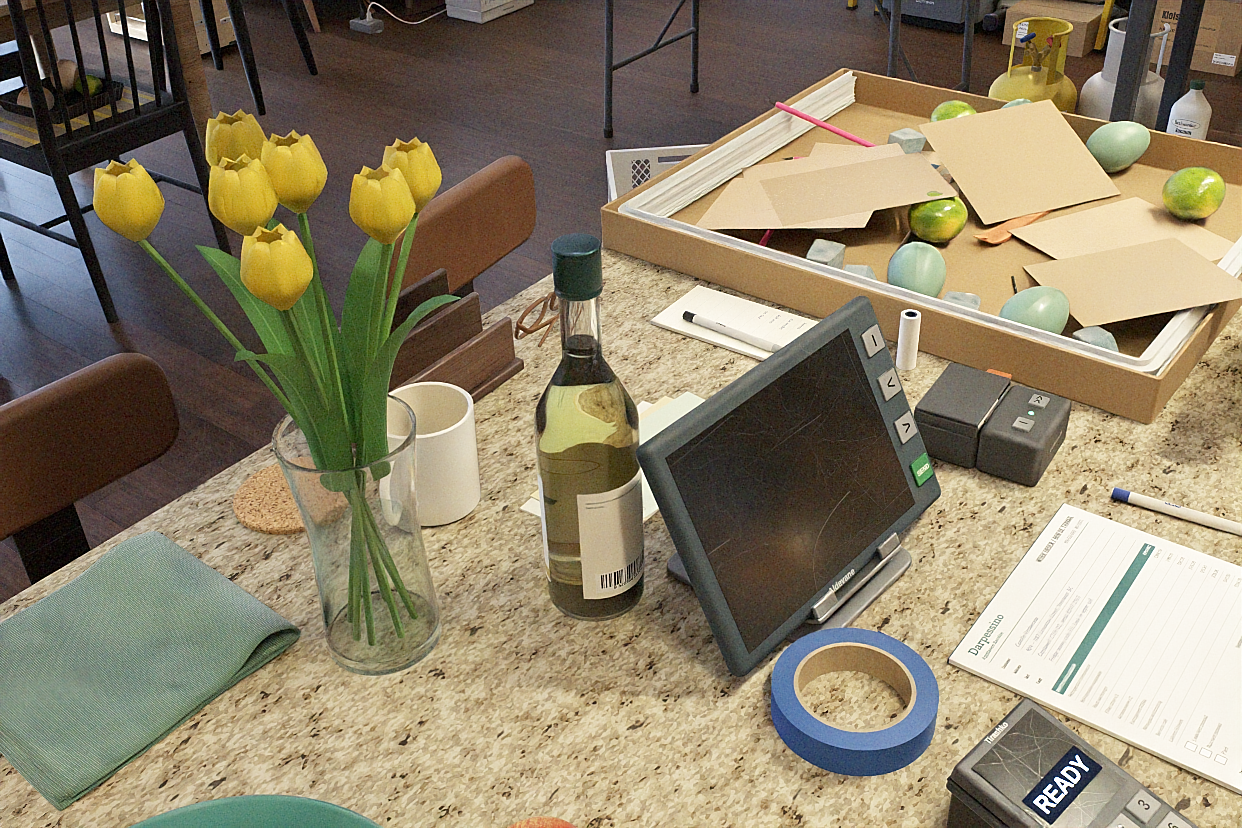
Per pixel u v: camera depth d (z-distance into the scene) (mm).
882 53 4679
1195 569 981
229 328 3190
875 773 835
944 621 951
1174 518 1040
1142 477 1085
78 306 3312
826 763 837
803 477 935
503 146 4094
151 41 3102
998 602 959
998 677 897
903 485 1007
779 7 5178
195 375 3012
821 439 951
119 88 3228
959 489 1081
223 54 4941
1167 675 893
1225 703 871
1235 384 1195
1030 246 1430
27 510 1358
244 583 1016
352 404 876
